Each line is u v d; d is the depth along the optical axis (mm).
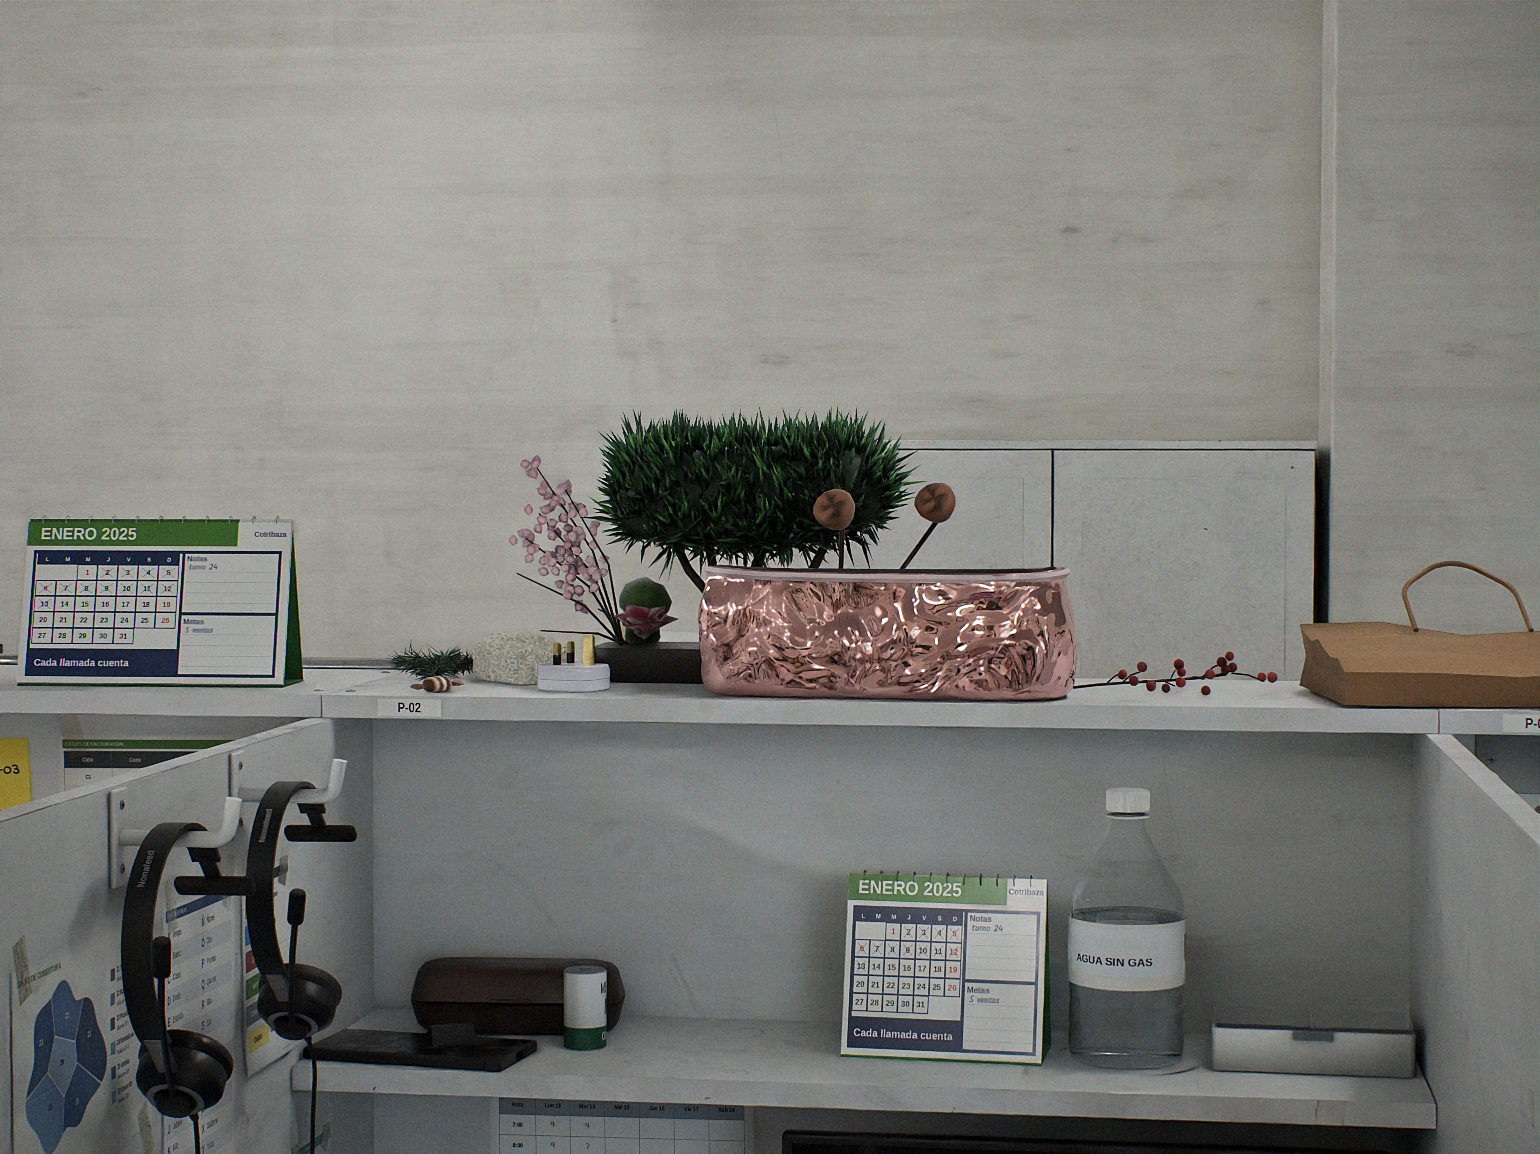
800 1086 1973
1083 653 3845
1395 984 2129
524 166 4229
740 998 2201
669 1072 2006
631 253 4212
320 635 4305
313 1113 1941
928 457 3864
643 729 2202
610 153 4210
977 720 2055
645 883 2207
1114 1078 1989
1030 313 4132
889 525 3875
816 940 2190
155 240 4315
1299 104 4065
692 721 2084
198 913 1824
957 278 4145
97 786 1670
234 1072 1898
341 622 4300
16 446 4361
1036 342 4133
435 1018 2132
